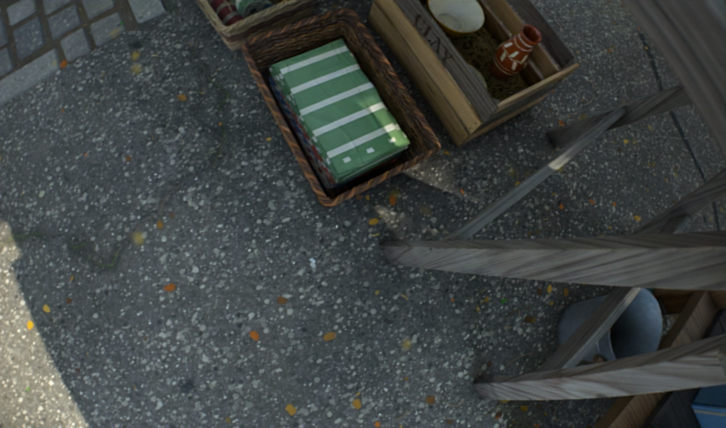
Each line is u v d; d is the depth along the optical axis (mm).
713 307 731
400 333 790
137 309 687
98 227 709
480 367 804
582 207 972
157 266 720
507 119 965
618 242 295
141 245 722
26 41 766
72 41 794
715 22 88
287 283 769
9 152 691
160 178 766
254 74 738
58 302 646
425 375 776
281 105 849
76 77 775
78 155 734
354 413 726
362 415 728
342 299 784
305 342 746
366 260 816
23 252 649
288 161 837
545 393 518
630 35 1244
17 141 702
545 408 807
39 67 758
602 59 1155
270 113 857
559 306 882
